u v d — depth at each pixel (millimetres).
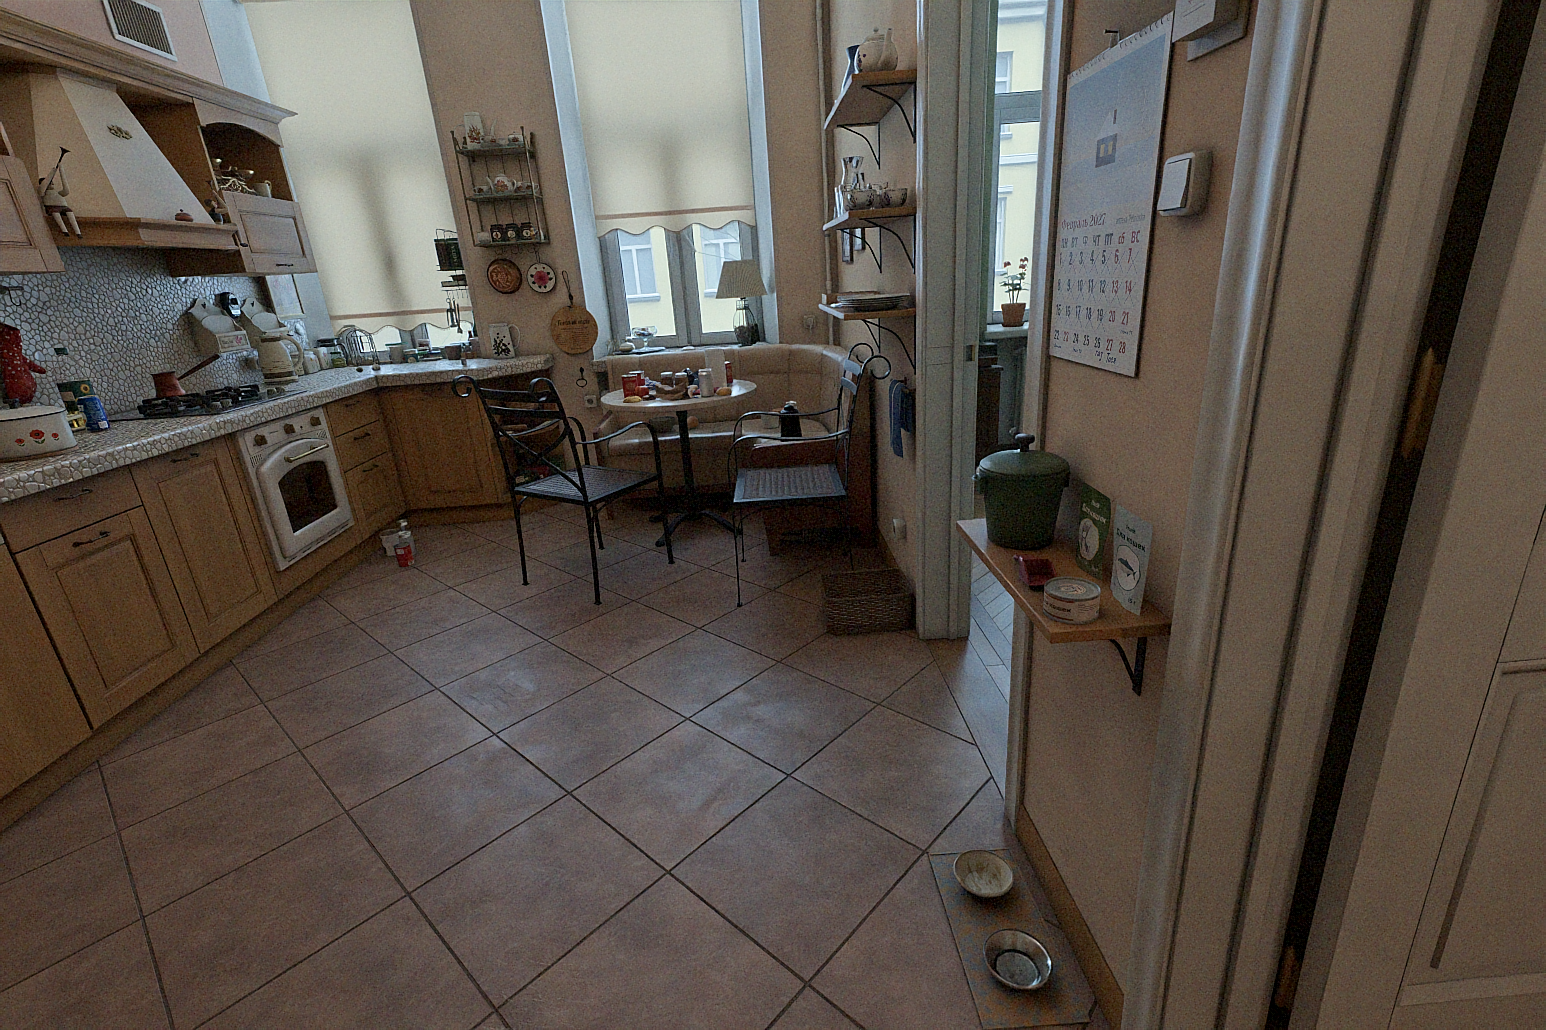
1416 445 790
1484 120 832
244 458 2851
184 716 2429
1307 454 800
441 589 3306
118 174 2662
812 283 4241
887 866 1619
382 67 4078
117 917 1645
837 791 1859
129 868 1788
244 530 2847
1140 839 1119
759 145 4152
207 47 3705
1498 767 901
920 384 2279
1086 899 1341
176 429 2517
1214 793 953
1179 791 971
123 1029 1389
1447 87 684
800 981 1375
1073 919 1386
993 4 3809
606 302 4583
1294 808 965
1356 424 778
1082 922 1355
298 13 3984
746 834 1740
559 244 4125
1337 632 877
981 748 1982
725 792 1884
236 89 3891
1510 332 707
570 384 4390
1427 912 961
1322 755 945
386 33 4026
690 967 1419
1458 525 774
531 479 4298
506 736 2188
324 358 4296
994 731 2048
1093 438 1170
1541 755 896
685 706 2272
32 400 2659
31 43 2414
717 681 2398
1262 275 745
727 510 4093
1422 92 674
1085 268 1142
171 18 3486
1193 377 895
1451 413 753
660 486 3279
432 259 4417
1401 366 771
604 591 3157
